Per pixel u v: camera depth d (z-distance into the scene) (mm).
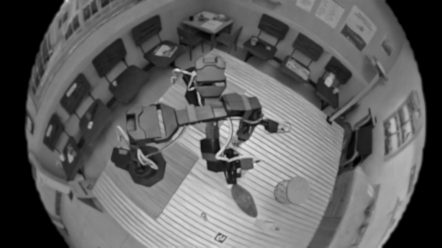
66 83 772
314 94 2306
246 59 2262
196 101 844
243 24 2119
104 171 601
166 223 563
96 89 1290
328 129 937
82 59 868
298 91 2256
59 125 785
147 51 1611
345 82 1698
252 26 2068
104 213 1066
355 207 655
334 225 681
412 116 348
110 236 932
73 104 944
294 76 1788
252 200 609
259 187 708
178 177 665
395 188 388
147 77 1434
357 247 381
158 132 338
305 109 983
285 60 1884
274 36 1915
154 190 616
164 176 655
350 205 664
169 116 364
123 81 1370
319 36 1560
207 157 505
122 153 610
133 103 1744
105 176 590
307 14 1414
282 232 606
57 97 688
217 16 2075
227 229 594
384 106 1054
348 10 922
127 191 582
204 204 648
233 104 428
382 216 362
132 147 373
